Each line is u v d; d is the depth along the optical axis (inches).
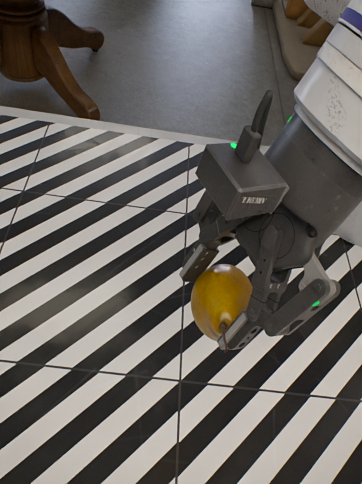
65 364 22.64
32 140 33.31
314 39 116.92
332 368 24.59
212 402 22.43
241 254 28.98
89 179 31.48
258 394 23.04
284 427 22.13
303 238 12.86
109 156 33.36
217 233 15.02
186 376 23.12
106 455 20.19
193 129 90.32
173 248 28.51
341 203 12.13
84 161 32.62
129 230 28.96
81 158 32.78
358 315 27.15
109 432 20.84
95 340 23.71
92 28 101.09
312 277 12.85
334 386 23.92
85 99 83.10
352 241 30.79
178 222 30.02
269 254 13.33
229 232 14.80
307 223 12.81
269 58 114.50
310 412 22.81
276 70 110.94
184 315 25.45
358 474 21.18
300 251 12.90
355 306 27.56
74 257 26.98
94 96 92.91
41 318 24.09
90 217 29.21
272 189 11.03
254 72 108.76
